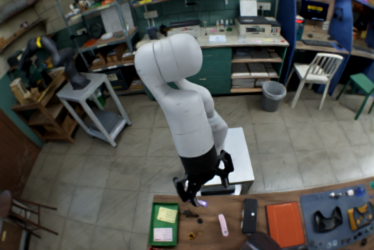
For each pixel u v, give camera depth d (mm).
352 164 1430
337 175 1403
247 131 1917
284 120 1946
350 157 1485
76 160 1940
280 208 696
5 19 1113
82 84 1486
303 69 1864
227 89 2184
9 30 1368
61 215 1483
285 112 2022
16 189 1577
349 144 1585
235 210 735
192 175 350
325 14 1636
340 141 1635
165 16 2033
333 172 1434
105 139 1921
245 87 2256
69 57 1338
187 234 693
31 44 1112
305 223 632
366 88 1540
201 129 294
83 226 1407
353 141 1596
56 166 1911
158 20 2076
